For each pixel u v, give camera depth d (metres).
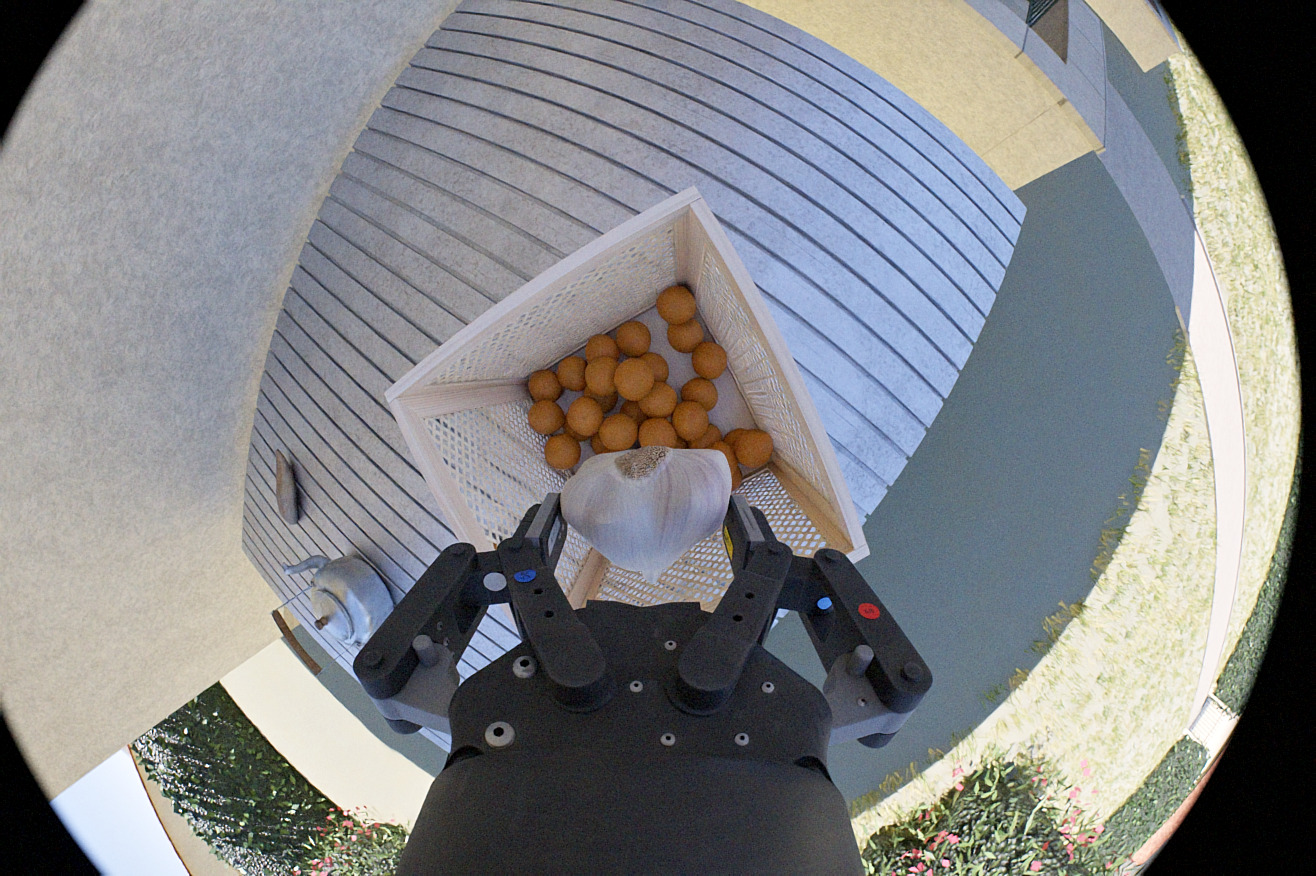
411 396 0.309
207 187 0.377
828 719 0.057
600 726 0.060
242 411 0.779
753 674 0.070
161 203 0.295
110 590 0.377
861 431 0.509
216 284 0.526
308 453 0.695
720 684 0.060
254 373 0.767
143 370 0.413
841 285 0.484
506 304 0.261
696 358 0.484
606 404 0.514
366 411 0.645
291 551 0.767
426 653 0.075
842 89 0.422
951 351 0.463
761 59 0.436
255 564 0.829
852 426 0.511
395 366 0.619
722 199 0.493
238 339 0.663
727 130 0.472
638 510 0.133
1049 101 0.400
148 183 0.244
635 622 0.088
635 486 0.138
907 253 0.455
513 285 0.563
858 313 0.485
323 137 0.558
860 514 0.527
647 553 0.133
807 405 0.238
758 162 0.474
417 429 0.299
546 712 0.062
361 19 0.398
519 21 0.480
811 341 0.504
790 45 0.420
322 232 0.612
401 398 0.295
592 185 0.519
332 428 0.669
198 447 0.658
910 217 0.443
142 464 0.474
